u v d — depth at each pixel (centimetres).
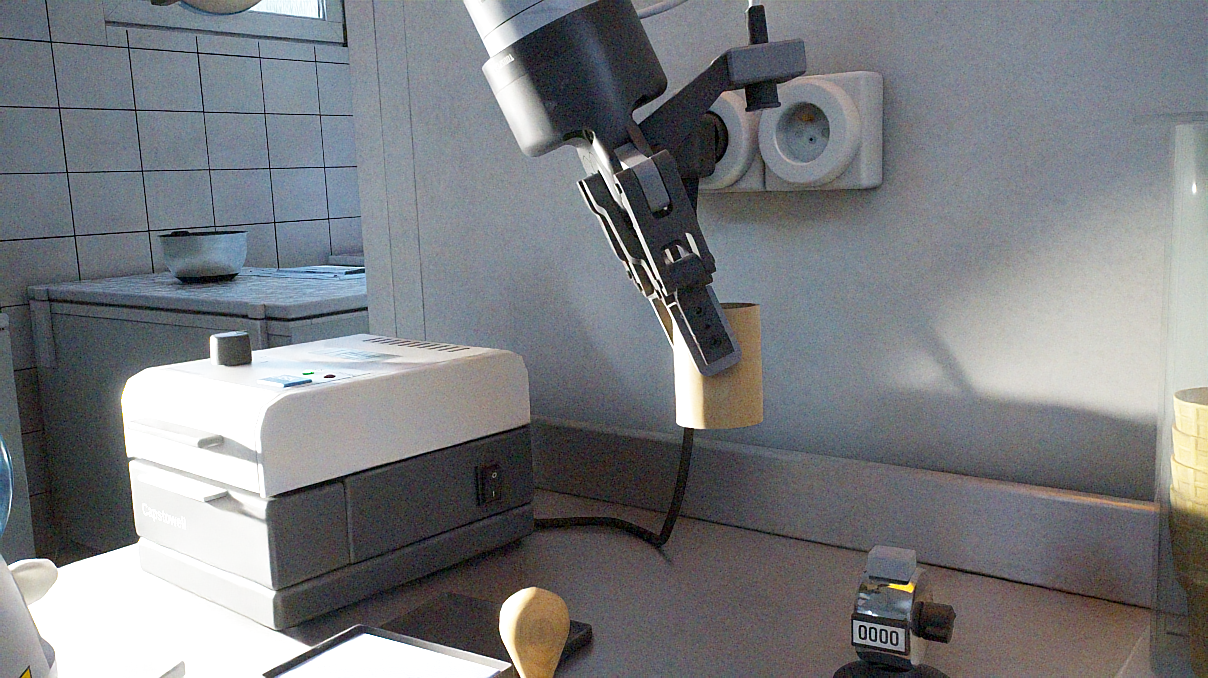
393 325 104.7
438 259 99.5
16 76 333.7
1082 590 64.9
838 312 75.8
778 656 58.4
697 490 81.0
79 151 349.8
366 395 65.8
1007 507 66.9
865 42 71.8
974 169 68.7
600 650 60.0
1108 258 64.7
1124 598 63.5
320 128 422.3
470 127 94.7
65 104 345.5
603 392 89.9
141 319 299.0
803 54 49.7
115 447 317.8
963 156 69.0
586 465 87.4
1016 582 67.6
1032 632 60.3
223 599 66.3
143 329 298.9
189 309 284.0
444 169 97.4
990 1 66.7
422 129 98.3
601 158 47.3
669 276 46.5
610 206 49.0
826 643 59.8
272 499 62.1
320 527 64.1
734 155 73.9
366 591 67.0
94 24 351.3
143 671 57.6
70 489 338.5
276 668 55.9
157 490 70.2
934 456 73.1
